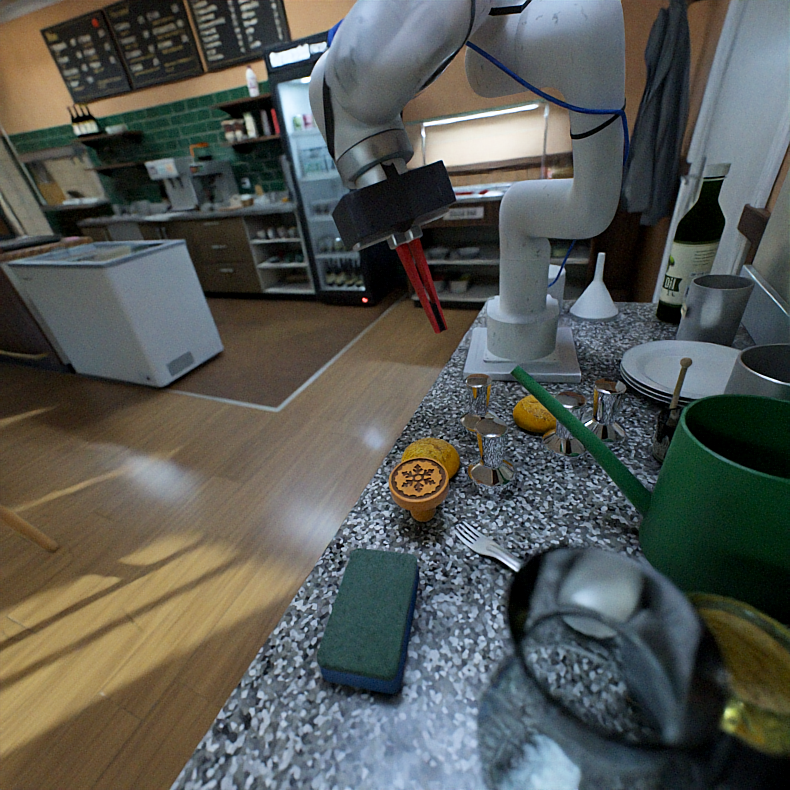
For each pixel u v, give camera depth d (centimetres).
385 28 32.1
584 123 46.1
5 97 514.0
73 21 417.8
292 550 155.0
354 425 219.9
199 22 366.0
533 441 56.1
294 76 296.5
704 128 152.0
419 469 44.9
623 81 45.6
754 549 30.4
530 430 57.1
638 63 268.0
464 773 28.2
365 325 340.1
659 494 36.6
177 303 281.7
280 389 264.2
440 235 375.4
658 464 49.7
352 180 40.9
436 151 342.2
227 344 342.2
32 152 544.2
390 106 34.8
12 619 146.3
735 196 110.6
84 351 296.7
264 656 36.2
